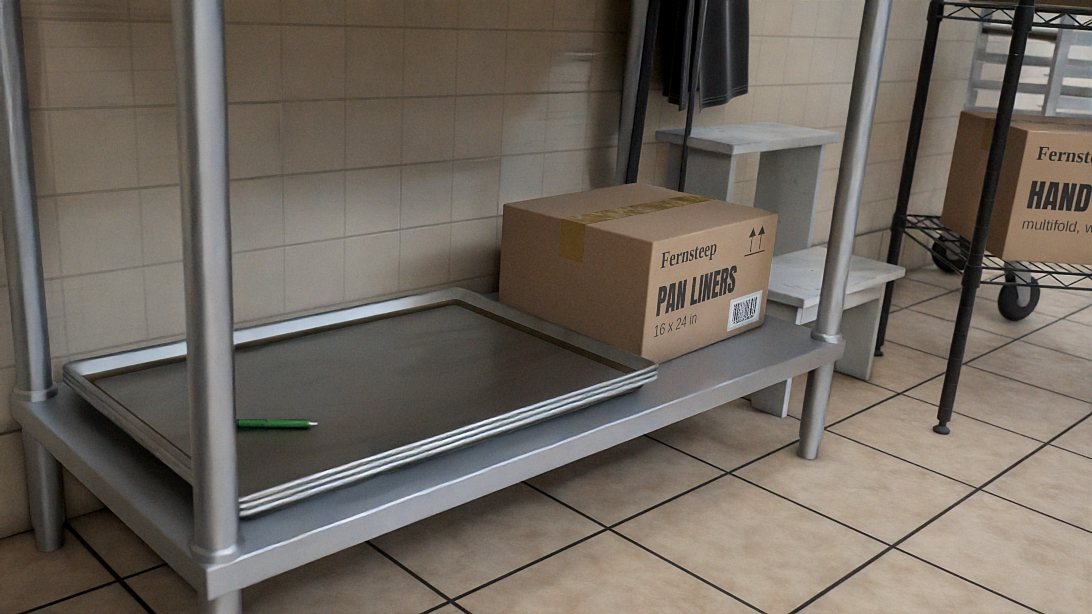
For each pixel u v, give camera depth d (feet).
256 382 4.438
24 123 3.952
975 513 5.422
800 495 5.485
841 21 8.283
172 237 4.773
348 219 5.437
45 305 4.213
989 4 6.130
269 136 4.985
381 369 4.680
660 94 6.948
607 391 4.559
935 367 7.587
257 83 4.868
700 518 5.172
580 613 4.322
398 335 5.132
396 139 5.518
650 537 4.960
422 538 4.810
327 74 5.119
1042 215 6.184
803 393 6.907
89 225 4.490
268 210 5.088
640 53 6.313
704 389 4.884
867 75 5.253
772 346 5.551
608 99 6.601
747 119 7.730
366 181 5.454
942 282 9.960
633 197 5.838
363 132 5.359
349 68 5.198
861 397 6.909
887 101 9.155
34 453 4.332
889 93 9.142
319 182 5.252
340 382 4.501
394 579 4.470
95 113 4.382
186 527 3.392
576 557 4.742
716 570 4.716
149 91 4.519
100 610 4.119
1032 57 9.706
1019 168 6.103
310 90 5.076
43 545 4.479
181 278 4.859
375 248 5.612
